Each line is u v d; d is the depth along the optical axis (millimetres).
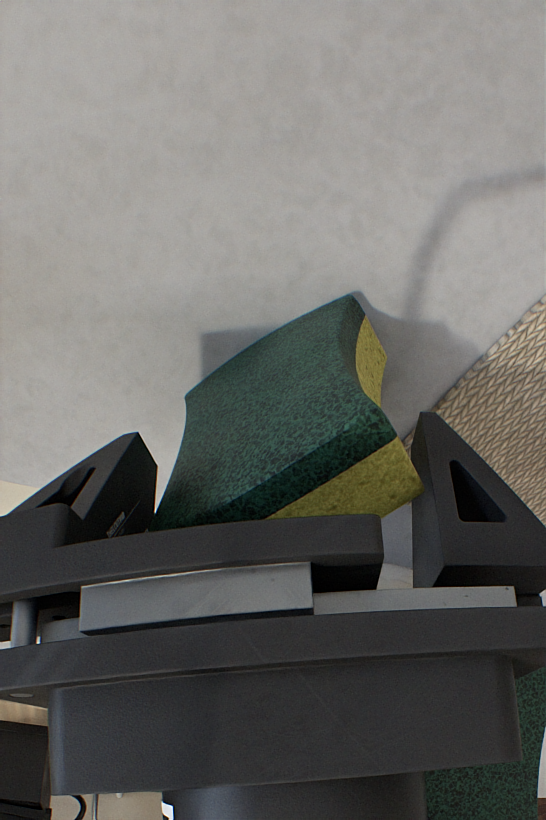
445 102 64
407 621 71
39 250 81
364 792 77
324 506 102
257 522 70
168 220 86
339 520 71
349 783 76
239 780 69
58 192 67
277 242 100
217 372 132
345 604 78
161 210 83
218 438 110
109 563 67
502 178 85
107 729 68
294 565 72
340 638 69
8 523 65
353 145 75
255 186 83
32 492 162
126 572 67
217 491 99
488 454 184
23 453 145
